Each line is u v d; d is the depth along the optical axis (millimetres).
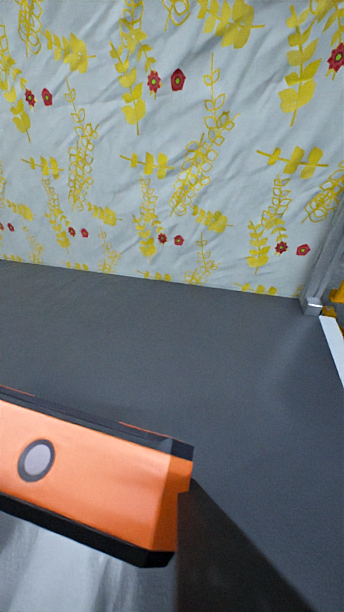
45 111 422
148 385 332
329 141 326
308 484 230
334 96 299
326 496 222
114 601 177
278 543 198
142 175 437
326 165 343
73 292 550
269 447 259
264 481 234
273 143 347
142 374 348
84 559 195
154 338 410
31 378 351
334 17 262
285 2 266
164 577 185
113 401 314
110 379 343
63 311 489
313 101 308
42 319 469
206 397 312
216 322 439
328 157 337
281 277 474
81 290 556
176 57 323
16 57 384
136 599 177
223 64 313
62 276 620
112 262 595
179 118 365
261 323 431
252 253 462
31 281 605
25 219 599
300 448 257
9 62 392
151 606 174
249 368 348
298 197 379
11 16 353
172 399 312
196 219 456
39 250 655
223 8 283
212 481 236
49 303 516
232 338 402
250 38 291
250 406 299
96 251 589
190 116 359
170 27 307
